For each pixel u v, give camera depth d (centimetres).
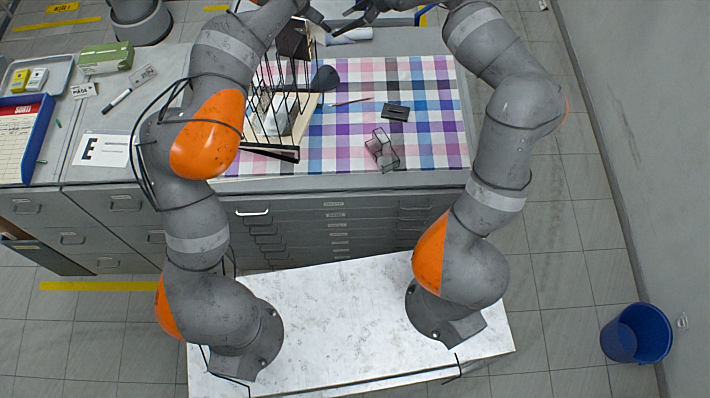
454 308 120.9
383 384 201.4
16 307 229.8
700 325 181.4
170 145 83.4
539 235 246.4
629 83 233.6
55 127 157.7
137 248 200.1
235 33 87.6
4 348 219.8
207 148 82.8
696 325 184.1
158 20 302.4
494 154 92.2
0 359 217.1
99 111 160.3
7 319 226.7
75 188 149.2
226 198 160.4
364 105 174.1
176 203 91.9
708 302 176.8
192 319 100.5
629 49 230.8
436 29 191.6
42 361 217.4
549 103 86.9
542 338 222.3
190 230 92.2
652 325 208.1
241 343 112.1
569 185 259.6
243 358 125.2
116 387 212.8
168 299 100.0
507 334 140.5
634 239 235.4
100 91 164.5
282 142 157.7
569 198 256.0
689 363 187.6
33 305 230.4
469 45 94.6
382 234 193.0
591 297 230.8
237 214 162.3
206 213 93.4
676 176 198.4
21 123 157.9
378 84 178.5
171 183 91.7
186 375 216.0
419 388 213.2
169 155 83.8
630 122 235.2
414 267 111.7
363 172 161.5
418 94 176.2
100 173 148.8
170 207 92.0
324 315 143.9
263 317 130.2
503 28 93.9
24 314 228.2
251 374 132.3
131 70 168.6
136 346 221.9
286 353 138.8
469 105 173.9
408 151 165.0
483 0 95.9
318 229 185.8
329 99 175.5
